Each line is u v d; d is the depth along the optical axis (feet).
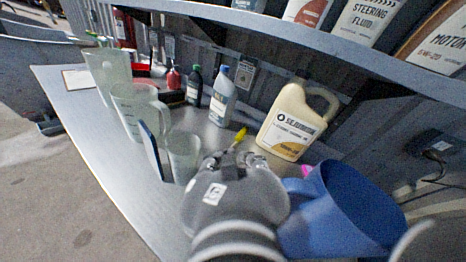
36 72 1.497
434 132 1.089
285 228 0.654
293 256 0.668
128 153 0.994
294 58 1.620
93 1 3.331
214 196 0.293
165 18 2.280
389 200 0.523
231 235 0.176
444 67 0.611
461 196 1.256
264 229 0.204
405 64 0.595
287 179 0.545
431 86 0.573
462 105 0.544
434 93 0.577
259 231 0.196
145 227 0.663
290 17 0.935
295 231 0.587
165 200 0.809
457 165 1.162
